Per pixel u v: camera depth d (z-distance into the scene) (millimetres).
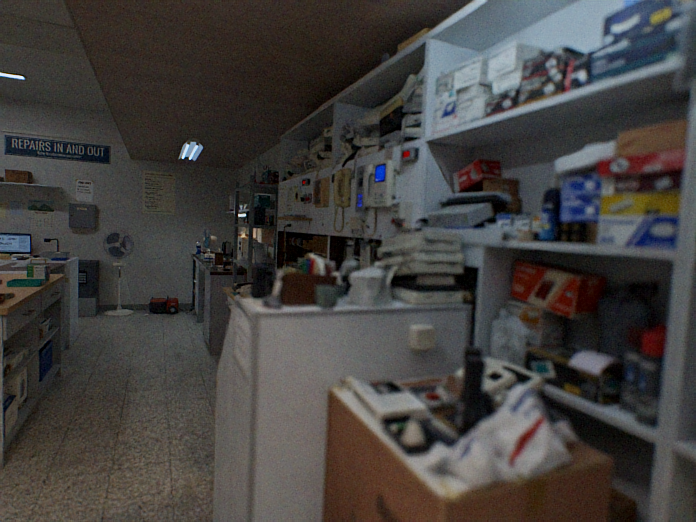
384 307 1304
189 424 2998
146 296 6752
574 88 1118
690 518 915
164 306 6504
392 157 1928
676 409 866
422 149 1712
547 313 1311
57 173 6157
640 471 1162
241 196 6451
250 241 3770
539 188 1484
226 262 4893
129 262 6617
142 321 5975
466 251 1460
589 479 875
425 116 1696
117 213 6497
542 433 850
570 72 1131
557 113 1232
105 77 2809
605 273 1261
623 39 989
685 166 857
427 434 922
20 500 2115
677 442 869
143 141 5031
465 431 947
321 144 2872
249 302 1263
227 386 1518
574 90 1118
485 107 1423
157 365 4188
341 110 2573
